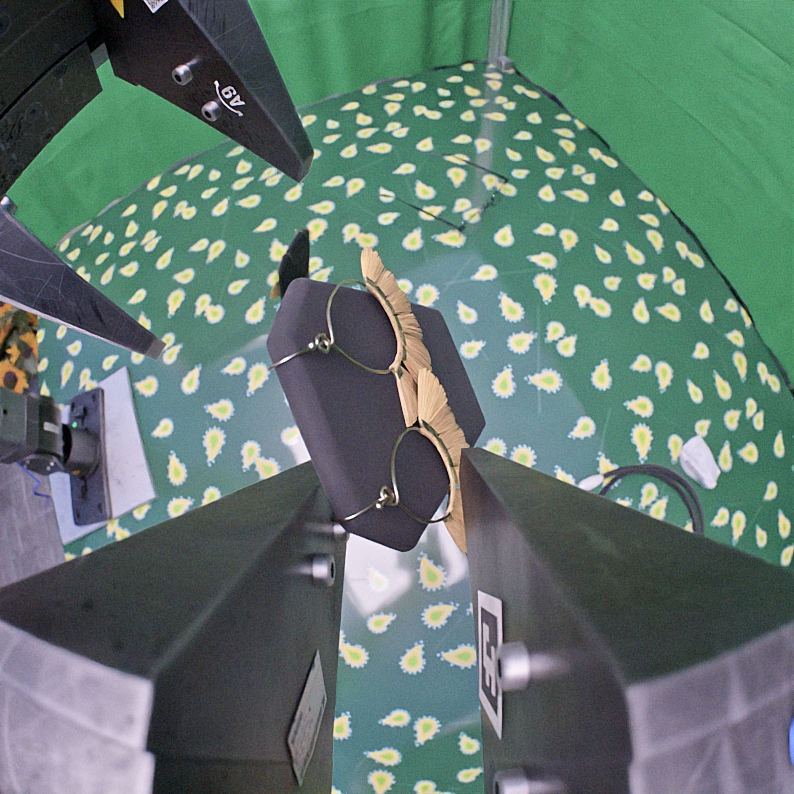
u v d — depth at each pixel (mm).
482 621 68
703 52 297
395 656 388
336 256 538
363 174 585
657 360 469
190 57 70
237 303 526
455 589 407
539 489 64
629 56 422
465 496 98
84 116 434
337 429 74
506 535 54
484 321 497
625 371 468
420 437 110
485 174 574
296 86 617
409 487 92
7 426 285
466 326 496
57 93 71
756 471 414
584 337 484
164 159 617
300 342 73
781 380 448
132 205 617
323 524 74
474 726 355
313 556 64
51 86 66
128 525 443
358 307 104
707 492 414
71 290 65
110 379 496
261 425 473
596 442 444
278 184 592
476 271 519
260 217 571
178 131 582
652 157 514
